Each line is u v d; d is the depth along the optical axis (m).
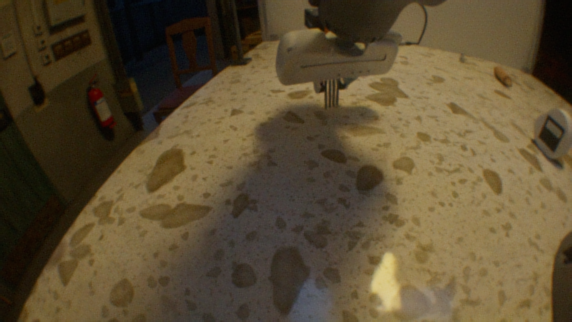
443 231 0.183
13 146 0.779
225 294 0.164
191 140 0.362
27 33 0.716
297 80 0.323
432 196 0.220
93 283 0.159
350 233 0.203
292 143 0.327
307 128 0.355
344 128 0.346
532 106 0.380
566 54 2.148
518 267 0.120
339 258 0.183
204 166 0.304
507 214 0.172
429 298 0.135
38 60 0.895
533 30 0.533
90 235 0.210
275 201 0.245
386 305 0.141
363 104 0.406
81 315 0.125
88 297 0.144
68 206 1.303
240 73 0.626
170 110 1.411
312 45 0.271
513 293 0.103
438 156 0.271
